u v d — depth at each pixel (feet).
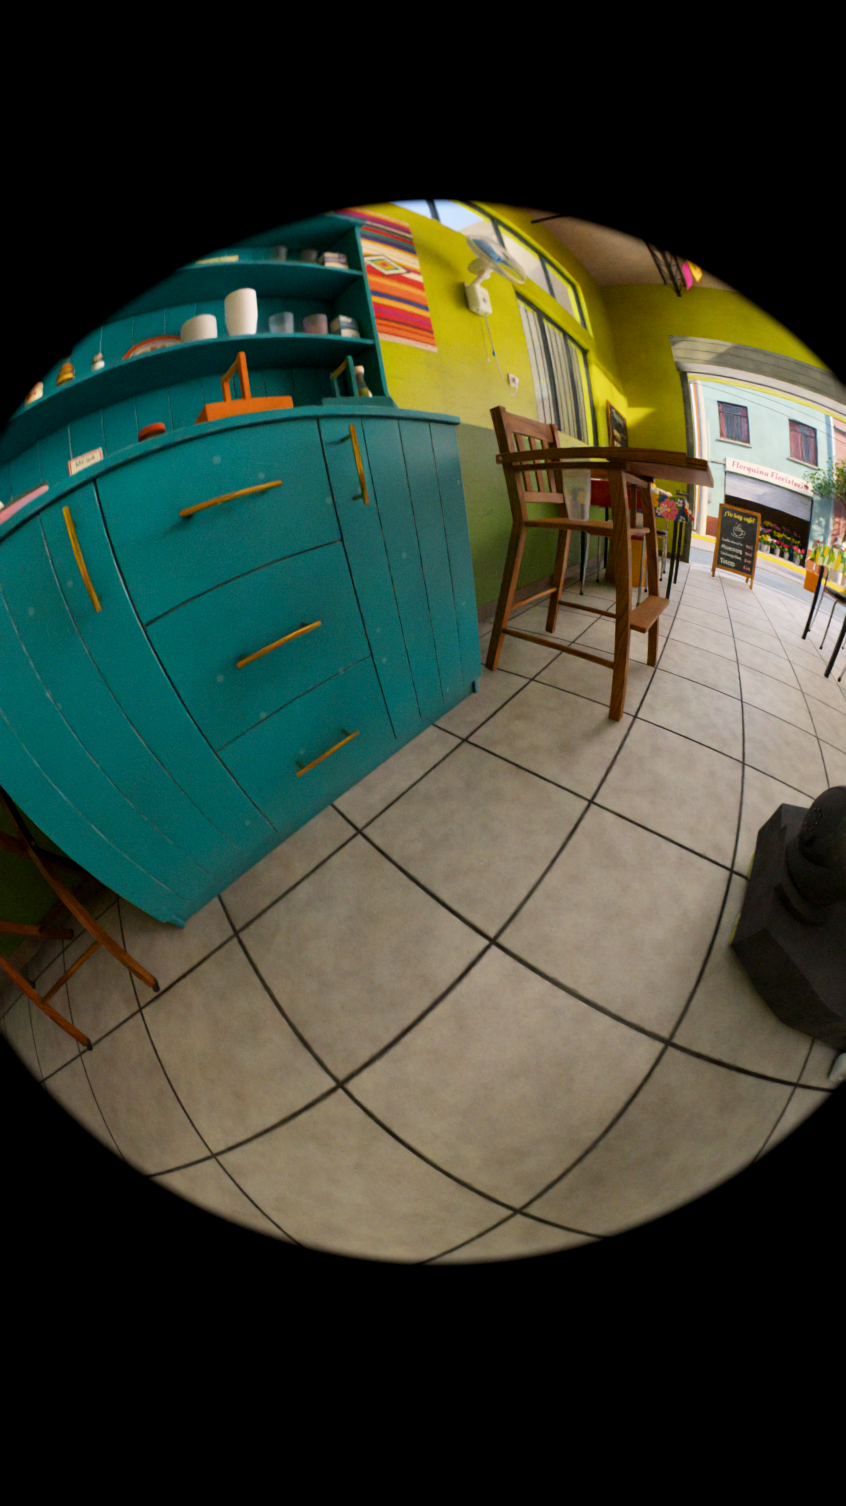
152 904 1.418
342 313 1.159
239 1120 0.618
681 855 1.753
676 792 2.163
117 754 1.118
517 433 2.239
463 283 1.428
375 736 2.601
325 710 2.139
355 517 1.693
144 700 1.181
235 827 1.859
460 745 2.991
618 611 2.394
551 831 2.152
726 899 1.392
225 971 1.478
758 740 2.339
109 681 0.994
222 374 1.084
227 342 0.703
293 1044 1.139
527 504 5.046
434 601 2.511
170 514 0.919
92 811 1.029
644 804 2.155
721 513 6.571
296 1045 1.136
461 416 3.138
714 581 7.417
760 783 1.966
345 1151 0.591
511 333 2.596
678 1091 0.588
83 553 0.653
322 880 2.065
